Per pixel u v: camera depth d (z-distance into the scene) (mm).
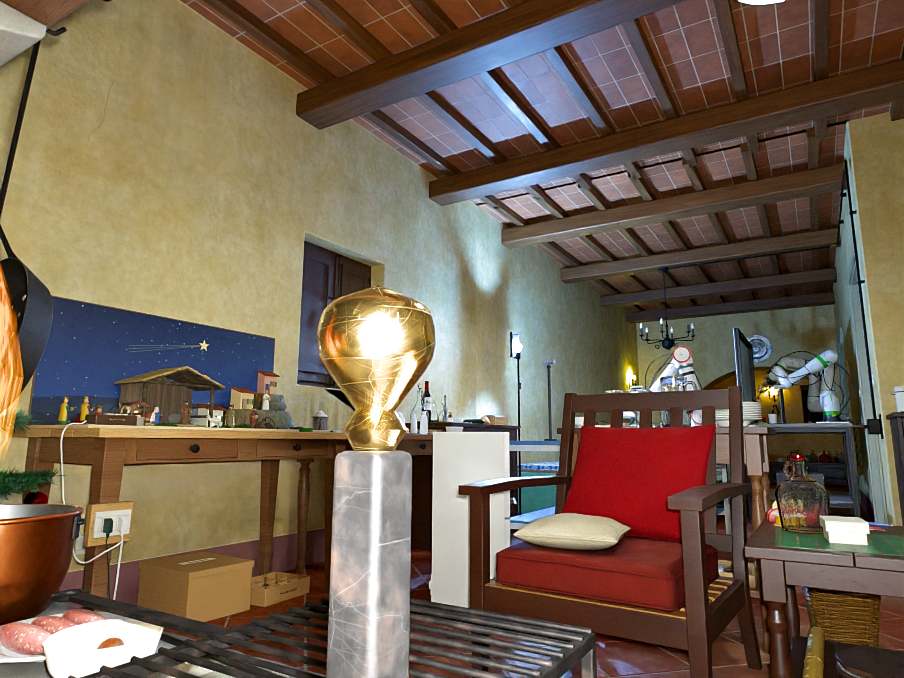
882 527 1751
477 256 5653
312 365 3786
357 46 3420
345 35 3224
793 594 1842
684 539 1477
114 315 2612
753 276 8120
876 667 1474
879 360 3887
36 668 722
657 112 4089
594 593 1601
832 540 1473
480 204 5697
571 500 2136
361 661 211
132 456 2083
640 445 2135
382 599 216
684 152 4503
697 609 1438
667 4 2765
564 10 2828
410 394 4527
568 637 531
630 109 4054
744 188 4989
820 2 2961
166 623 586
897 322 3868
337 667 216
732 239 6642
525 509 5729
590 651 539
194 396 2914
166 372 2538
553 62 3441
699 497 1463
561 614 1640
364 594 215
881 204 4010
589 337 8323
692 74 3664
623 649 2111
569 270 7482
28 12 906
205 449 2332
